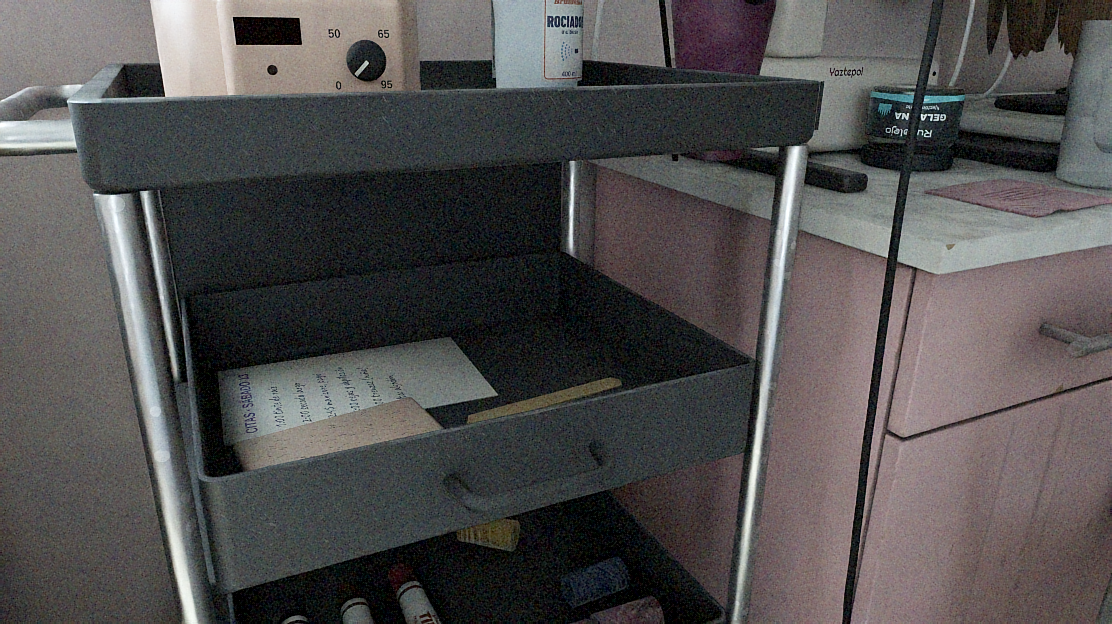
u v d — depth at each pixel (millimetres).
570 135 420
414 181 731
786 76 777
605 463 476
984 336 580
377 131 374
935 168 754
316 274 719
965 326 565
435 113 383
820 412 649
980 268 551
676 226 801
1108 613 889
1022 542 711
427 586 760
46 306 732
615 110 427
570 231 810
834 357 626
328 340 737
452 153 394
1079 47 854
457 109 388
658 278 846
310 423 575
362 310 742
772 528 730
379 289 743
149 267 356
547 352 736
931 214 582
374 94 368
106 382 777
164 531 399
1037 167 760
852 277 596
